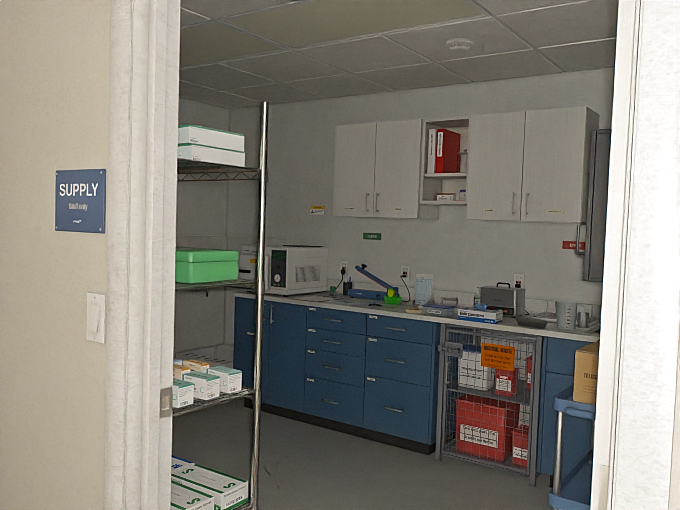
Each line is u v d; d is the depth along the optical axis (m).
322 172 5.041
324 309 4.321
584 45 3.362
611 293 0.949
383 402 4.066
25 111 1.645
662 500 0.790
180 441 4.079
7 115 1.697
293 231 5.227
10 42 1.679
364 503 3.259
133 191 1.407
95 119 1.471
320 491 3.388
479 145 3.939
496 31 3.175
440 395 3.866
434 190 4.337
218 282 1.842
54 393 1.598
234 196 5.606
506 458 3.833
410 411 3.954
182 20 3.167
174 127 1.476
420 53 3.642
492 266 4.243
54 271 1.585
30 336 1.657
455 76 4.140
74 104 1.518
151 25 1.409
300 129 5.159
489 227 4.249
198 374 1.870
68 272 1.549
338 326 4.257
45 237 1.605
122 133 1.397
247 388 1.969
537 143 3.731
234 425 4.435
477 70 3.964
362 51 3.620
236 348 4.811
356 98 4.838
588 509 2.137
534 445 3.538
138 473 1.463
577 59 3.638
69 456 1.566
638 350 0.802
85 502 1.531
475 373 3.743
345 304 4.269
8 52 1.686
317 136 5.061
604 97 3.811
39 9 1.595
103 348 1.474
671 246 0.777
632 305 0.807
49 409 1.613
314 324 4.374
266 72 4.206
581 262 3.911
